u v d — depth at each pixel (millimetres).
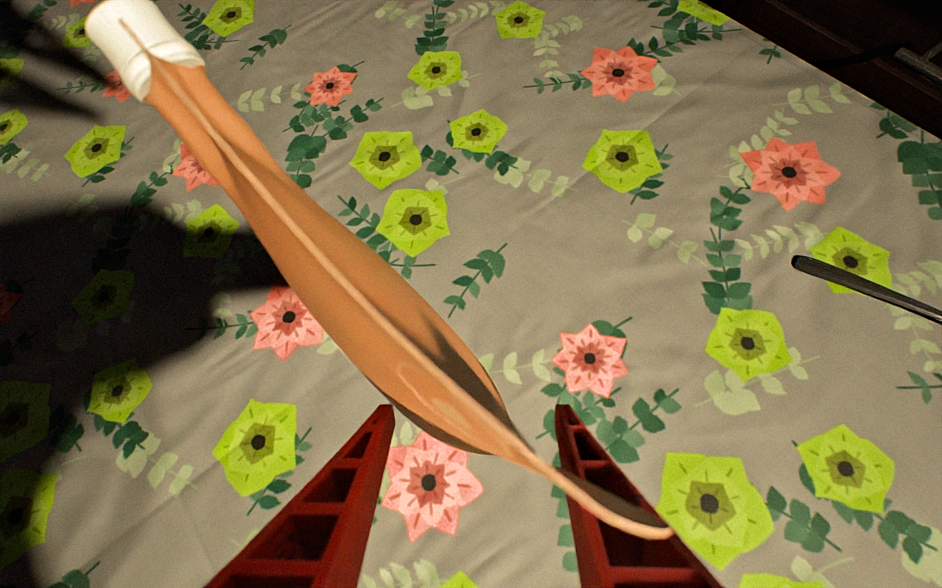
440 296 361
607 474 103
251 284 385
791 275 335
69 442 350
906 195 349
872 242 338
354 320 73
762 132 385
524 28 464
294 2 521
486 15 477
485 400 72
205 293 387
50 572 315
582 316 342
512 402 323
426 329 85
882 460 284
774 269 339
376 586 290
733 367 315
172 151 454
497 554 289
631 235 362
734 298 334
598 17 458
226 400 348
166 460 336
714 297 336
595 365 327
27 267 419
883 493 278
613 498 65
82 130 481
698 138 390
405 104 443
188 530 315
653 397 314
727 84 408
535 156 402
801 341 317
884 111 379
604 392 319
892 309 318
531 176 394
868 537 270
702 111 400
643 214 368
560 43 450
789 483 285
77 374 371
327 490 105
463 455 314
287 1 524
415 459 316
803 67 405
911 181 353
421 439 321
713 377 314
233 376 355
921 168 356
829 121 381
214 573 303
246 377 354
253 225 100
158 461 336
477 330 347
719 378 314
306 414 337
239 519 314
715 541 278
